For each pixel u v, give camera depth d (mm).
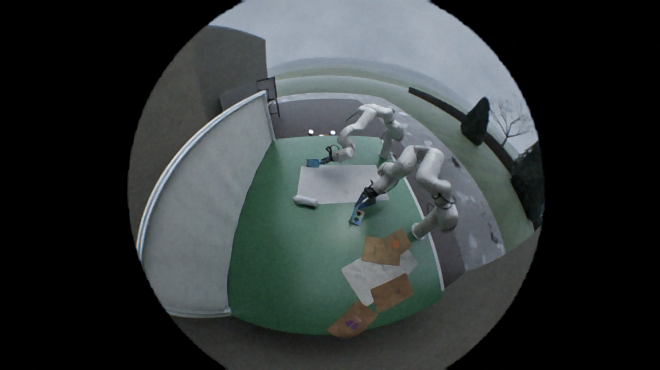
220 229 509
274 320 358
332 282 533
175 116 171
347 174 1011
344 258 618
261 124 1017
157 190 108
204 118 405
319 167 1050
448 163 2799
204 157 396
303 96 6911
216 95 1786
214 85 1521
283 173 995
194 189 337
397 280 525
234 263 519
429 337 230
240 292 416
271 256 592
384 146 1109
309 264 588
